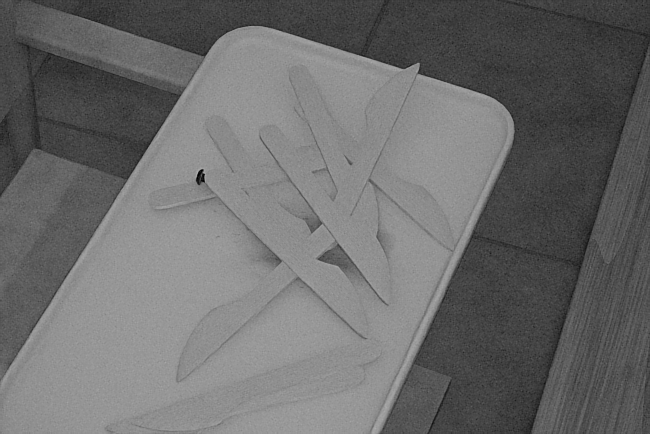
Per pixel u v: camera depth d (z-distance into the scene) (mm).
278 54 1411
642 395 1193
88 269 1272
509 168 2282
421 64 2403
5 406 1198
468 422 2036
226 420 1191
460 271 2176
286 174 1307
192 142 1352
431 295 1255
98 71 2400
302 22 2457
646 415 1183
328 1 2483
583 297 1246
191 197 1303
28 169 1576
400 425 1639
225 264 1276
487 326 2123
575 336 1225
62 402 1201
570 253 2192
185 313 1248
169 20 2462
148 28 2452
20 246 1520
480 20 2456
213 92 1385
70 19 1450
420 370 1678
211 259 1279
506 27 2447
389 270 1254
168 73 1410
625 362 1210
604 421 1180
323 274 1252
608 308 1240
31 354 1222
